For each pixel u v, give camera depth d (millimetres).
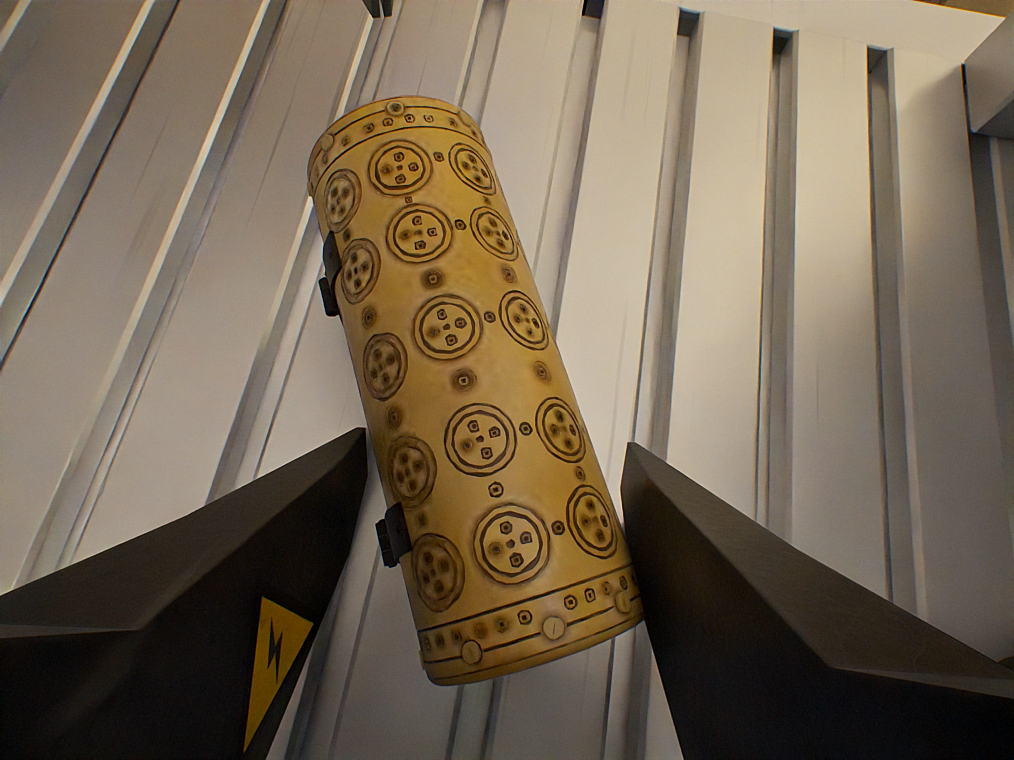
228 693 67
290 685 82
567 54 220
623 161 207
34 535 153
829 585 63
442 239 102
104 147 202
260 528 69
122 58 203
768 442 190
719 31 230
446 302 98
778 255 209
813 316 193
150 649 53
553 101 213
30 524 153
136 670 51
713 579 71
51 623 51
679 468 173
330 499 88
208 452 163
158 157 191
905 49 239
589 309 187
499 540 87
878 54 241
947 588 168
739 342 188
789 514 172
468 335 96
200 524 69
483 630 84
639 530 94
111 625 51
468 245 103
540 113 210
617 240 196
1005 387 197
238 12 213
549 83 215
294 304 192
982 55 224
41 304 172
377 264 102
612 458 172
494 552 86
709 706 72
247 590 68
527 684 151
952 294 200
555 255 206
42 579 57
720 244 199
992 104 214
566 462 94
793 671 56
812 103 222
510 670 83
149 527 155
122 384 173
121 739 51
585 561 88
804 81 225
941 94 229
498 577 85
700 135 213
